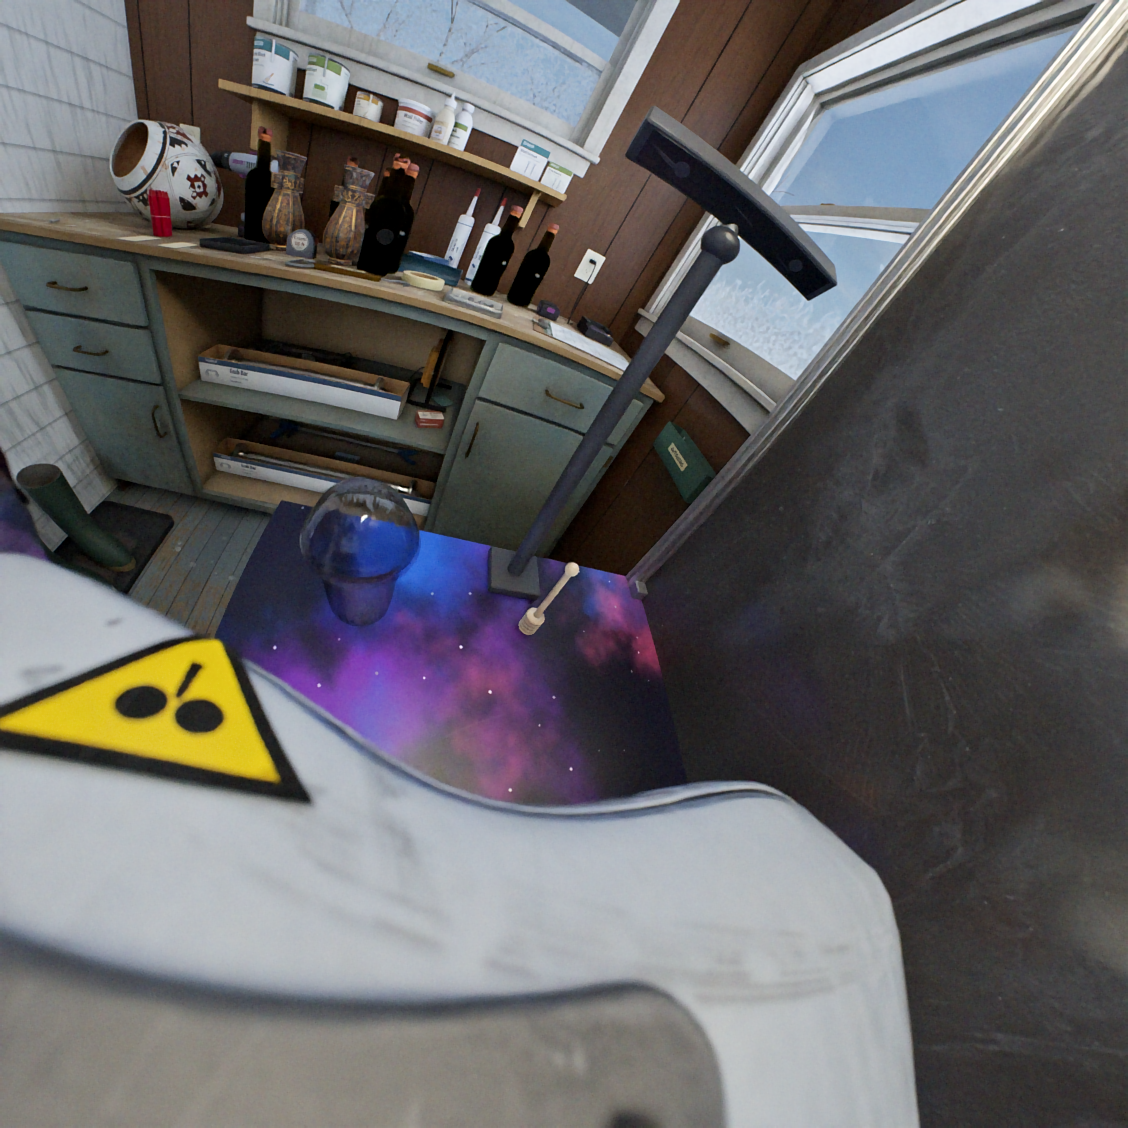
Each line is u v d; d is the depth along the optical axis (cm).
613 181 72.5
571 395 82.1
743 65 41.8
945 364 15.3
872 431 21.7
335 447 126.5
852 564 22.8
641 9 35.2
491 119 54.9
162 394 55.8
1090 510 7.8
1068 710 7.6
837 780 19.1
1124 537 6.4
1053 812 6.8
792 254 14.8
